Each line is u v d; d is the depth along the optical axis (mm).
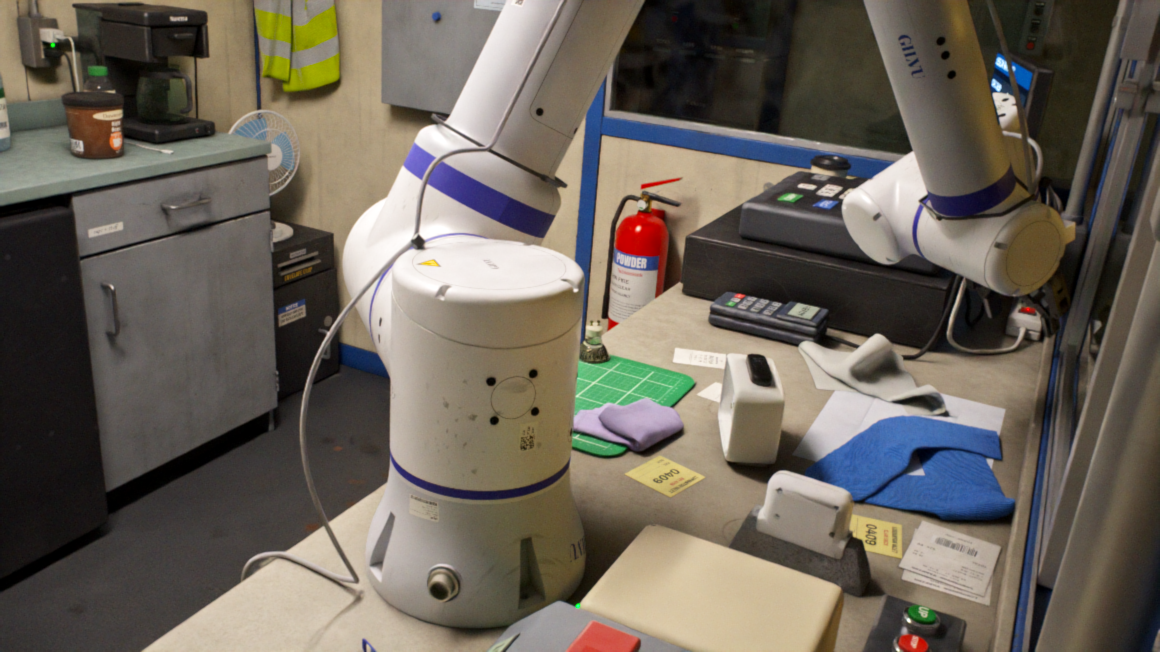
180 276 2466
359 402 3171
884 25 909
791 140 2501
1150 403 184
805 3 3781
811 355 1404
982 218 1000
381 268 817
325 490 2660
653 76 3765
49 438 2169
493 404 758
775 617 667
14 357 2048
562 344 774
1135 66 1221
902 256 1143
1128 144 1210
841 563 892
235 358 2707
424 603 806
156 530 2428
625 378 1294
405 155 3058
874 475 1087
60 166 2211
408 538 814
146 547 2360
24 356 2069
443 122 915
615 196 2767
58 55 2486
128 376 2391
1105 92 1256
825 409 1259
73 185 2131
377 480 2729
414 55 2830
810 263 1526
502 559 803
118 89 2536
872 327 1509
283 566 866
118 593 2193
